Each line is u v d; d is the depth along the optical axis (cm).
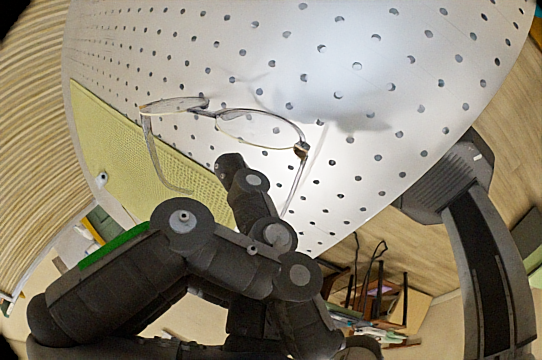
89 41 12.7
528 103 34.8
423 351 109.6
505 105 44.8
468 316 28.0
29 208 23.3
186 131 17.9
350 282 154.8
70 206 43.2
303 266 5.1
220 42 11.3
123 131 21.3
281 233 8.0
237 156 10.7
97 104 20.0
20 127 13.6
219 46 11.6
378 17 7.4
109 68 15.4
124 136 21.9
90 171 38.6
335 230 19.6
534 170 48.7
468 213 50.6
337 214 18.2
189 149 19.4
